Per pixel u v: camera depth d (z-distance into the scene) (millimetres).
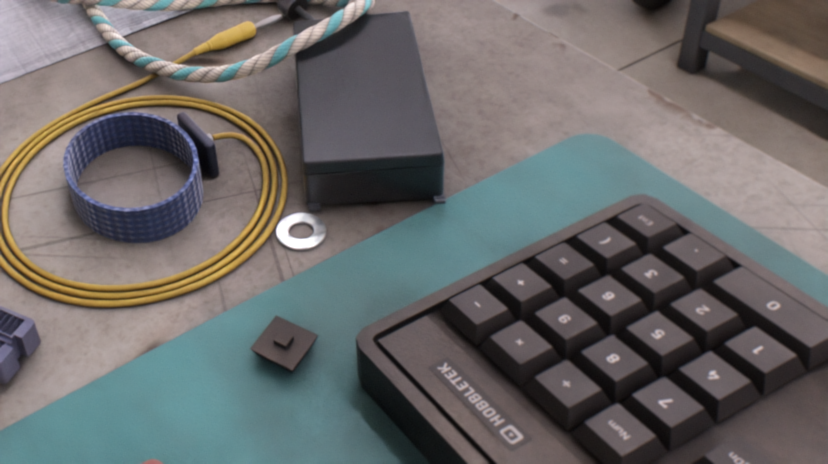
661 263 361
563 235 383
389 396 344
